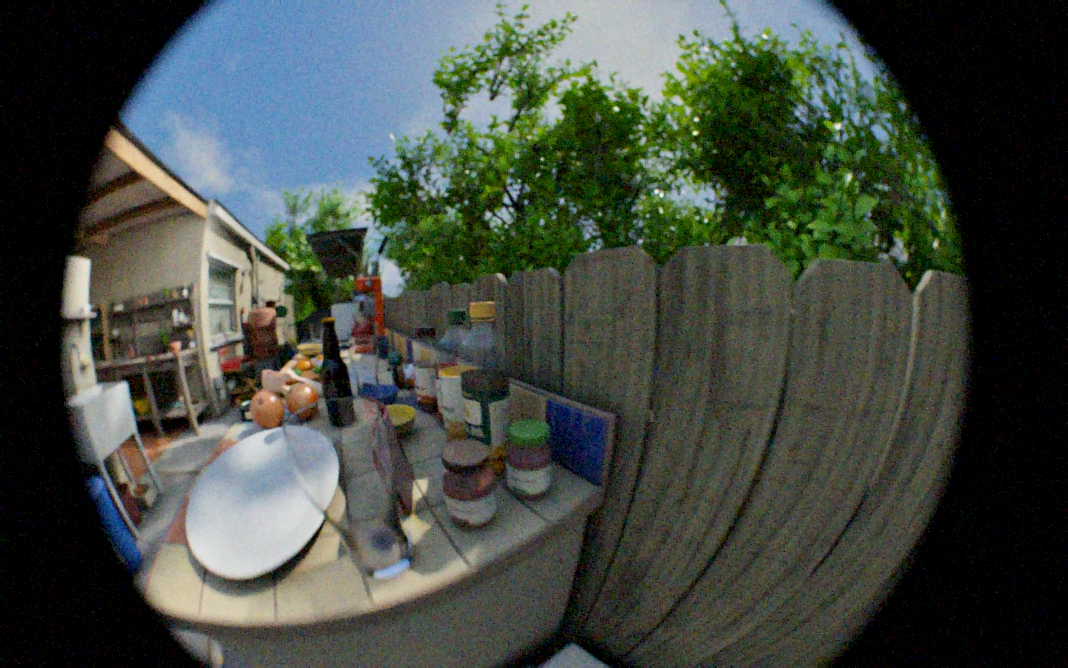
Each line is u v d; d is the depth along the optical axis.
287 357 4.098
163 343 0.931
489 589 0.212
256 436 0.288
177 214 0.904
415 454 0.373
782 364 0.146
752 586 0.118
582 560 0.360
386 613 0.115
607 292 0.302
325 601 0.096
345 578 0.130
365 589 0.126
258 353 2.887
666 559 0.229
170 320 1.070
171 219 0.846
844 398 0.091
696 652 0.126
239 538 0.104
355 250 4.018
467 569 0.173
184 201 0.762
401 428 0.399
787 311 0.140
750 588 0.119
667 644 0.178
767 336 0.158
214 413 1.532
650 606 0.230
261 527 0.137
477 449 0.242
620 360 0.296
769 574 0.107
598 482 0.292
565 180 4.002
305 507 0.198
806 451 0.118
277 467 0.251
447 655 0.175
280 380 0.526
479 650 0.215
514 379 0.439
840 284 0.093
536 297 0.406
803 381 0.129
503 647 0.255
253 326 2.799
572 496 0.279
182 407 1.008
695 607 0.170
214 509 0.113
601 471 0.291
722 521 0.179
